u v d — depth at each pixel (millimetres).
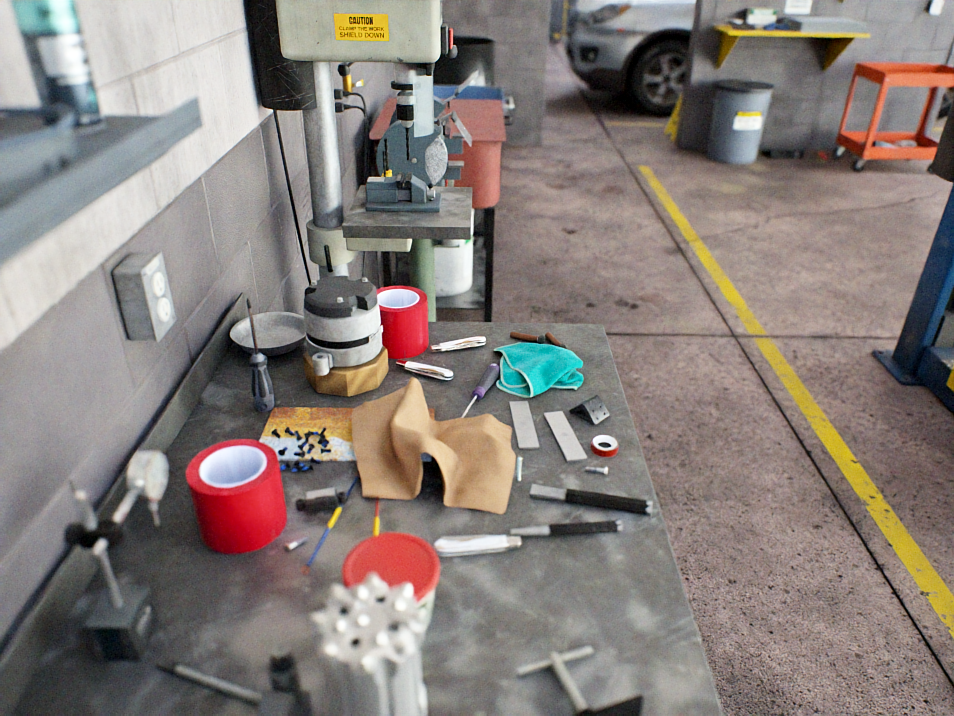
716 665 1863
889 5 5768
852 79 5834
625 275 3977
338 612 669
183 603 882
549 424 1206
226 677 796
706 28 5857
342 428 1189
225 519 922
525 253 4227
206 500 911
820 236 4540
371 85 3368
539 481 1088
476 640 842
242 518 926
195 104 754
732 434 2726
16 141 511
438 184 2376
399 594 678
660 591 909
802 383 3044
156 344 1130
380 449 1134
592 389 1309
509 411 1245
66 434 885
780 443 2682
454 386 1310
